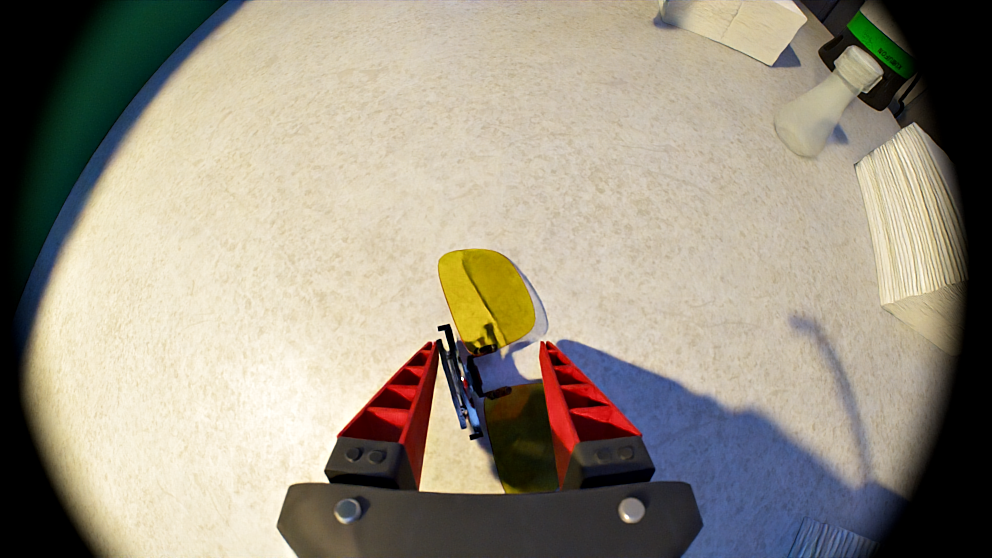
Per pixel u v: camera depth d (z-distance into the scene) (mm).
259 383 154
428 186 195
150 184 215
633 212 186
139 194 212
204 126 236
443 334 163
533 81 230
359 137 213
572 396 110
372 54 253
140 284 177
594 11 281
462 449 143
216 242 187
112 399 144
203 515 123
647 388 151
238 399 150
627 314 165
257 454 139
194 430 142
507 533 51
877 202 177
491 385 154
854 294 162
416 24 271
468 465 141
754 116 225
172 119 250
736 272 171
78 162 234
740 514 121
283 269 178
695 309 164
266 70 260
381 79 237
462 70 237
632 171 197
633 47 254
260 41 291
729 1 221
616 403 149
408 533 51
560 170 197
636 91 228
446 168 199
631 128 212
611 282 171
